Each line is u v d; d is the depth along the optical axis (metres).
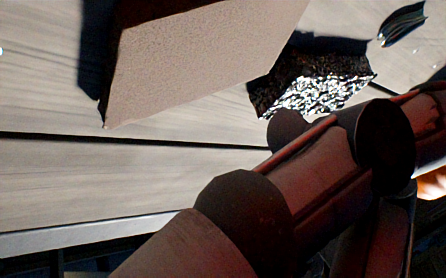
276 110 0.339
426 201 3.218
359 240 0.115
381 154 0.108
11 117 0.230
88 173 0.316
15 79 0.211
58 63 0.216
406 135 0.112
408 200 0.128
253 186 0.097
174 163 0.375
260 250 0.093
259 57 0.271
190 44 0.227
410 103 0.122
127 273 0.088
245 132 0.398
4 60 0.198
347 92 0.378
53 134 0.267
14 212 0.308
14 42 0.193
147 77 0.231
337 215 0.103
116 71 0.214
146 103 0.250
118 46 0.202
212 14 0.217
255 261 0.093
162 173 0.379
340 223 0.105
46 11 0.188
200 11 0.211
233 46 0.248
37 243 0.367
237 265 0.089
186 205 0.476
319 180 0.105
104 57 0.222
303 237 0.099
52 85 0.226
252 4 0.226
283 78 0.321
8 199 0.291
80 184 0.323
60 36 0.203
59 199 0.325
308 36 0.315
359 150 0.107
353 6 0.313
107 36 0.218
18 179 0.278
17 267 2.461
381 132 0.109
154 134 0.319
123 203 0.389
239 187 0.097
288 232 0.096
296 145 0.110
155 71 0.231
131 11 0.198
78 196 0.336
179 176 0.403
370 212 0.122
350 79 0.363
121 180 0.351
